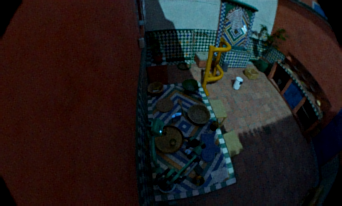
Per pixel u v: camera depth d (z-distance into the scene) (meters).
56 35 0.127
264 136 1.676
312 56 0.973
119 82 0.592
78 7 0.167
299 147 1.313
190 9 2.052
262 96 2.315
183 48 2.946
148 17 2.130
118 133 0.495
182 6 1.982
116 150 0.435
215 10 2.050
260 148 1.547
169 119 1.157
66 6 0.116
